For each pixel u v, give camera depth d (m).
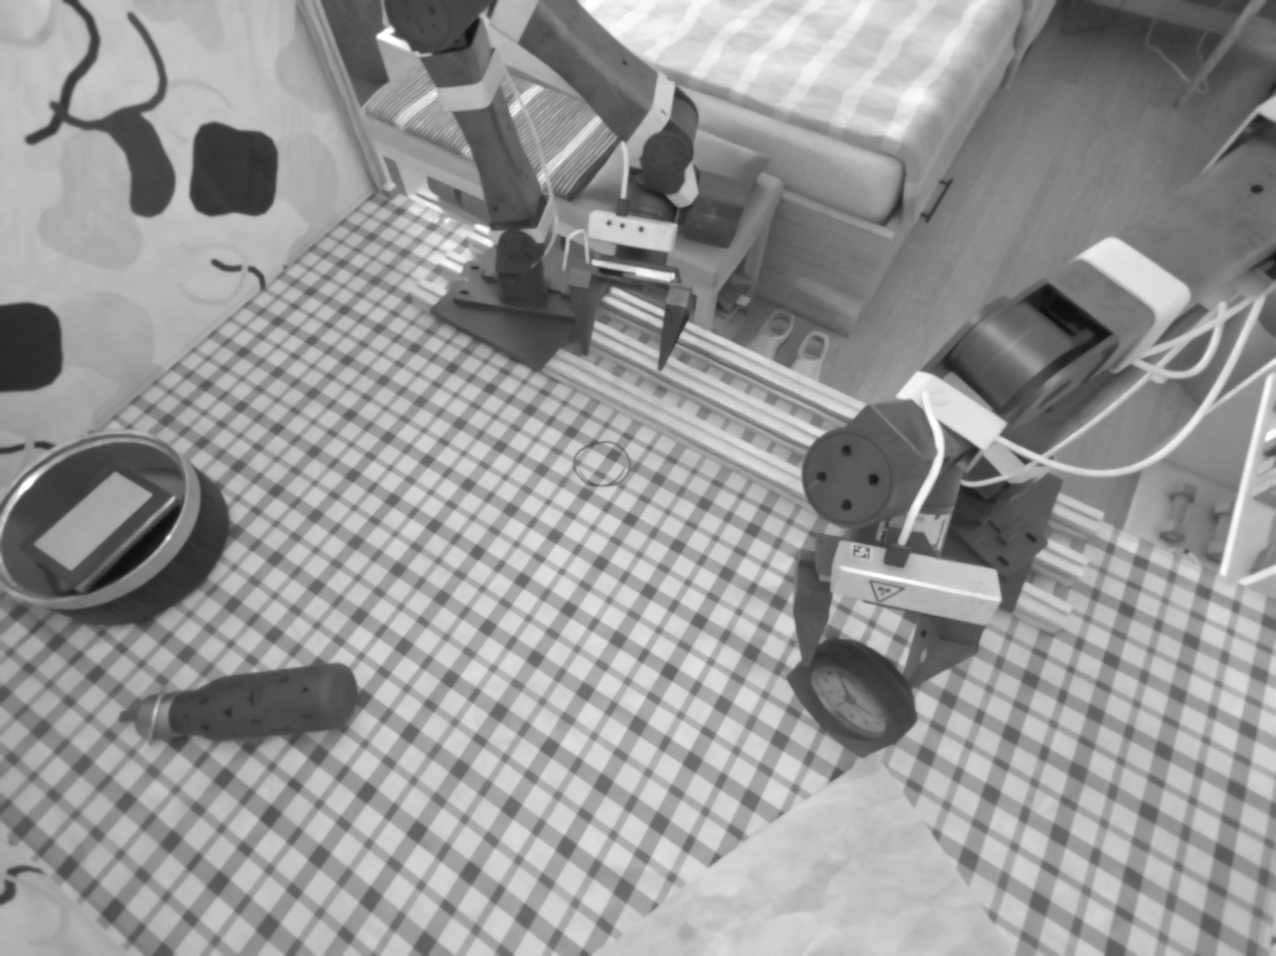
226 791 0.692
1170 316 0.403
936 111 1.619
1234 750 0.700
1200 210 0.417
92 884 0.657
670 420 0.857
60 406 0.844
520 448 0.876
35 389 0.811
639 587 0.787
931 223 2.230
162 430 0.896
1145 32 2.692
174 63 0.775
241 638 0.765
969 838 0.665
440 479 0.856
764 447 0.872
